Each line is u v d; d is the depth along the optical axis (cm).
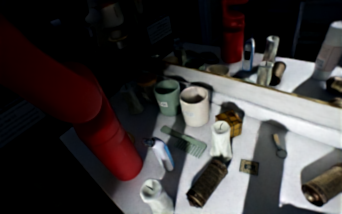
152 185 33.9
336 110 37.7
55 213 121.4
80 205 122.8
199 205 36.3
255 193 38.5
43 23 102.8
